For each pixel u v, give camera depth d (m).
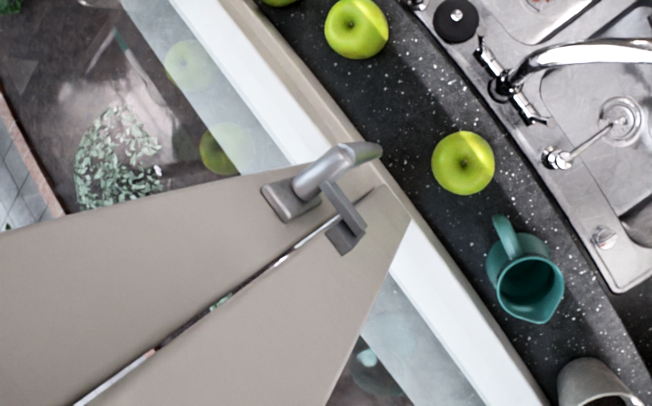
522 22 0.661
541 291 0.407
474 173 0.404
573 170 0.581
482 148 0.398
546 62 0.327
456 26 0.581
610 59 0.272
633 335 0.595
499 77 0.520
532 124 0.537
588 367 0.428
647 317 0.581
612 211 0.571
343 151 0.227
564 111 0.725
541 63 0.335
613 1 0.501
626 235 0.569
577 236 0.600
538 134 0.588
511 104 0.548
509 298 0.411
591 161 0.726
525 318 0.367
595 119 0.706
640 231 0.631
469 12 0.570
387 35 0.439
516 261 0.359
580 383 0.406
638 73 0.656
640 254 0.566
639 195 0.703
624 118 0.671
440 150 0.415
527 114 0.533
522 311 0.377
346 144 0.227
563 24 0.628
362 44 0.417
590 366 0.429
